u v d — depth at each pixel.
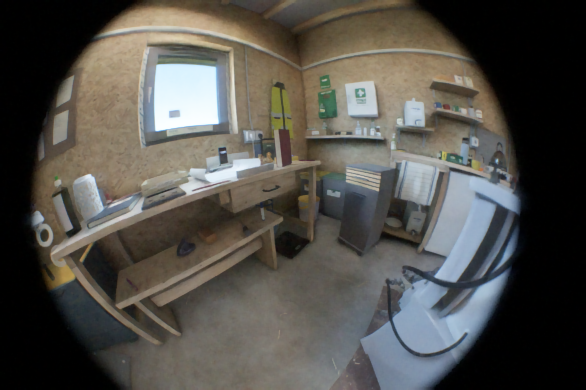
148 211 0.331
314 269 0.959
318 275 0.900
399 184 0.818
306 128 1.864
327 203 1.646
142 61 0.373
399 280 0.418
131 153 0.586
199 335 0.482
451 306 0.093
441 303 0.141
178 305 0.644
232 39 0.721
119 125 0.458
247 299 0.756
